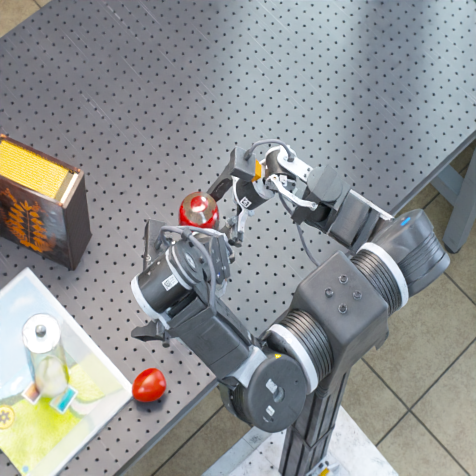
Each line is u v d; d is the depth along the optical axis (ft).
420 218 5.652
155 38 8.154
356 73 8.097
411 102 8.006
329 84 8.043
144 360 7.072
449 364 9.738
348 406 9.526
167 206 7.543
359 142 7.837
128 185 7.601
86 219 7.185
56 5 8.246
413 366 9.715
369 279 5.520
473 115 7.981
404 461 9.334
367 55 8.172
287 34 8.224
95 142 7.740
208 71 8.046
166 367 7.033
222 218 7.521
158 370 6.884
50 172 6.822
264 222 7.522
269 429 5.287
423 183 7.804
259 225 7.510
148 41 8.139
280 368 5.275
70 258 7.171
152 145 7.750
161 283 4.991
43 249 7.240
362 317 5.358
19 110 7.829
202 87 7.983
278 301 7.269
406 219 5.659
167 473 9.200
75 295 7.224
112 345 7.083
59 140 7.734
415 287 5.637
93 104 7.877
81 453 6.765
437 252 5.668
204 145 7.769
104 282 7.274
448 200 9.768
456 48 8.237
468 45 8.254
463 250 10.240
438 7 8.398
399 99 8.013
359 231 6.432
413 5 8.410
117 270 7.316
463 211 9.674
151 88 7.959
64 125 7.790
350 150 7.805
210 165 7.709
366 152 7.803
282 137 7.827
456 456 9.373
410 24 8.315
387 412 9.518
